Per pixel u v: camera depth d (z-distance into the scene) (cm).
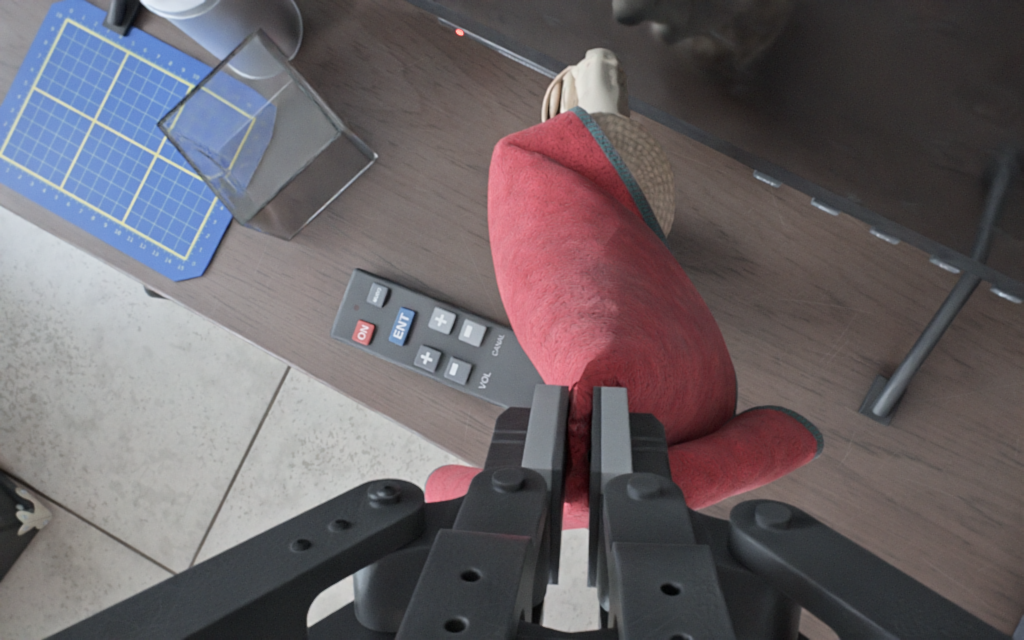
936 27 24.8
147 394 115.4
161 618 10.3
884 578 11.0
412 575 12.7
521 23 43.0
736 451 21.5
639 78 42.0
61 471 116.6
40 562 116.5
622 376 17.9
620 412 15.8
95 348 116.6
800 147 40.0
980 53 24.9
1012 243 38.2
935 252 45.1
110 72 56.9
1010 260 40.4
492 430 53.2
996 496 49.5
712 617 9.6
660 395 19.4
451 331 51.7
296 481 112.5
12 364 118.0
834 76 31.1
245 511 113.2
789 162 42.8
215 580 11.0
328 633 13.0
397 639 9.2
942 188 36.1
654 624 9.5
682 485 19.5
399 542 12.4
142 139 56.4
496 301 53.5
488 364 51.4
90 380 116.5
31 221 57.5
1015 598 49.2
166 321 115.4
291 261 55.2
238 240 55.7
